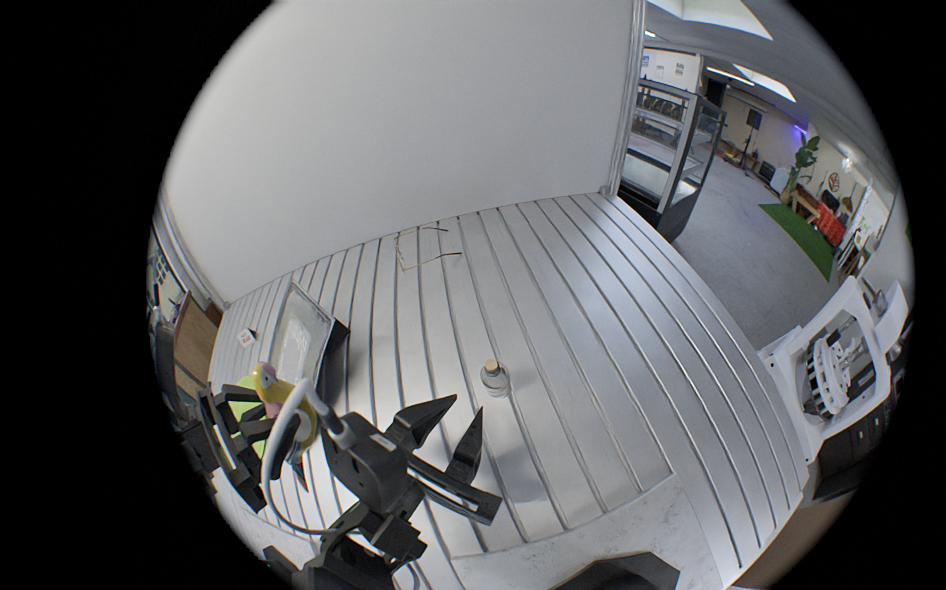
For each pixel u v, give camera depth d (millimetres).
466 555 174
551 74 436
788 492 134
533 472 274
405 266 528
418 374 364
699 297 491
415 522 202
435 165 527
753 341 1207
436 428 309
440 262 536
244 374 275
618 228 637
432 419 212
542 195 714
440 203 611
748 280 1600
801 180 3179
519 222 639
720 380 349
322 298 456
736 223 2248
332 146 365
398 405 325
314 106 269
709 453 263
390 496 76
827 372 272
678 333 422
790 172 3127
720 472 234
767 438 248
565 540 191
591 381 367
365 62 261
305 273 512
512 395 363
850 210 1673
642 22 310
